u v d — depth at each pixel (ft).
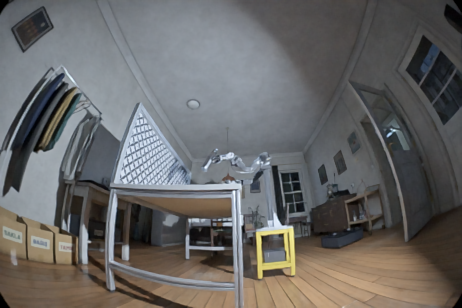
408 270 0.887
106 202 3.943
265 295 2.312
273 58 7.825
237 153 18.385
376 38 4.217
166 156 5.606
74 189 3.127
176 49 7.060
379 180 6.110
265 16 5.534
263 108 11.752
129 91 7.494
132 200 3.081
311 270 3.360
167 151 5.718
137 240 10.463
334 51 6.753
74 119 3.877
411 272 0.767
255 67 8.456
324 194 13.244
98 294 1.233
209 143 16.206
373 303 0.779
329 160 12.325
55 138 2.147
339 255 3.994
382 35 3.693
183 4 4.777
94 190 3.499
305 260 4.655
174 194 2.509
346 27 5.103
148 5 4.399
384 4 2.291
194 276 3.734
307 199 15.883
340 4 3.982
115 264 1.826
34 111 1.381
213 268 4.837
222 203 3.691
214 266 5.152
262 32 6.379
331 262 3.537
